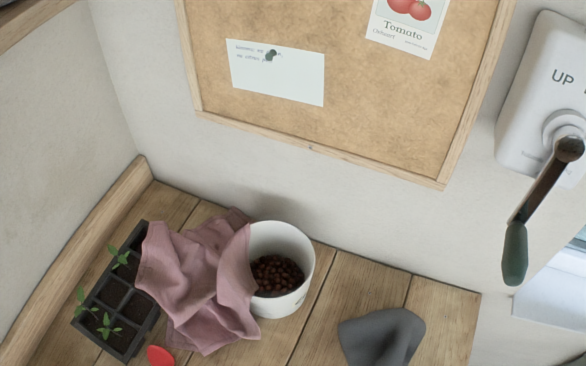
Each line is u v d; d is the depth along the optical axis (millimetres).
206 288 507
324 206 534
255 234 522
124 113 572
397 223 497
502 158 280
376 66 325
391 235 522
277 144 477
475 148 356
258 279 535
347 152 419
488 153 353
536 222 387
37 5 203
